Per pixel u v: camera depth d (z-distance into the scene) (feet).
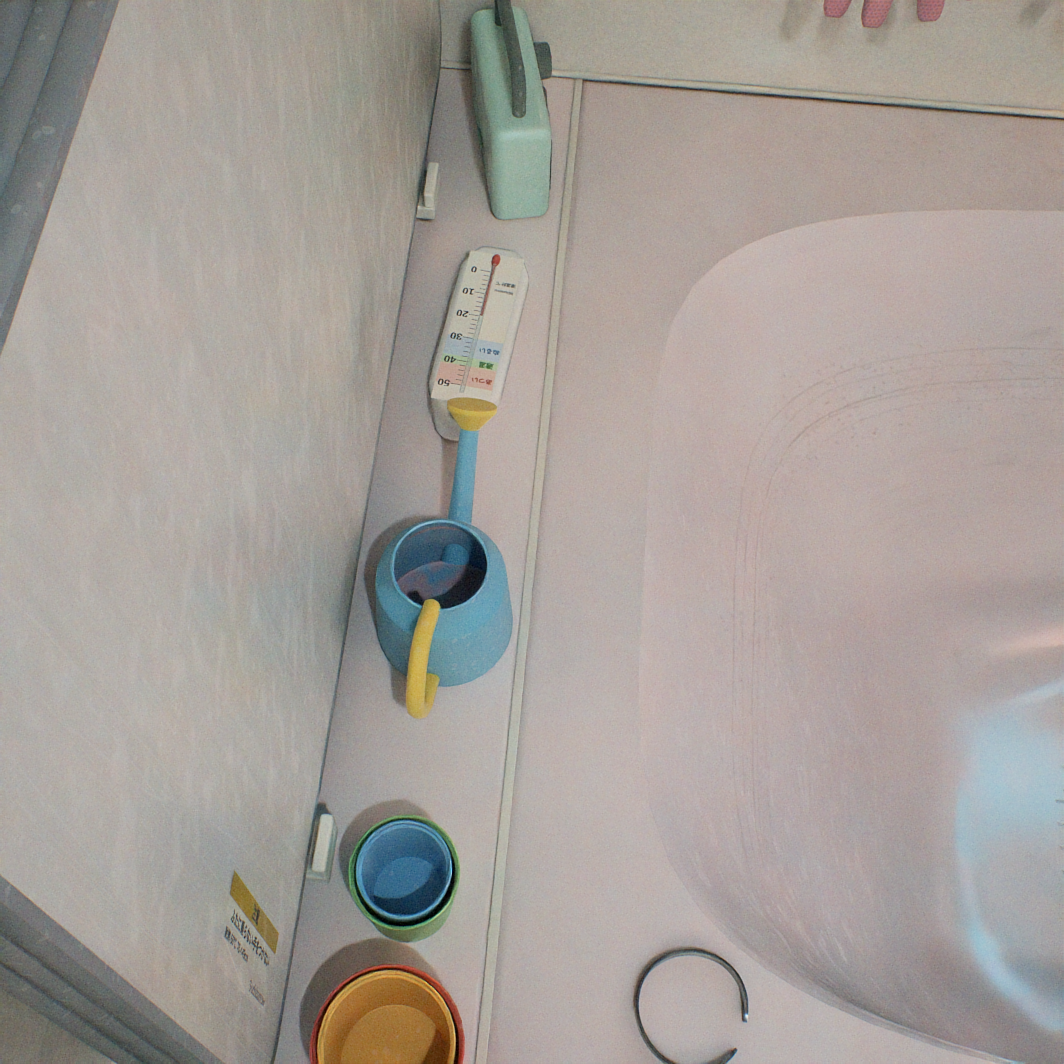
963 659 4.655
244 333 1.950
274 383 2.129
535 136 3.234
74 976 1.504
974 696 4.631
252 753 2.138
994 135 3.644
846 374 3.832
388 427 3.176
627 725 2.842
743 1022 2.564
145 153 1.524
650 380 3.253
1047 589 4.674
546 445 3.158
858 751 4.141
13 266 1.227
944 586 4.562
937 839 4.367
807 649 3.913
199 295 1.741
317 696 2.577
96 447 1.438
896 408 3.981
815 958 3.218
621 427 3.187
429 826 2.575
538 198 3.406
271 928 2.327
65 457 1.360
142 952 1.683
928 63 3.584
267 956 2.312
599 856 2.708
